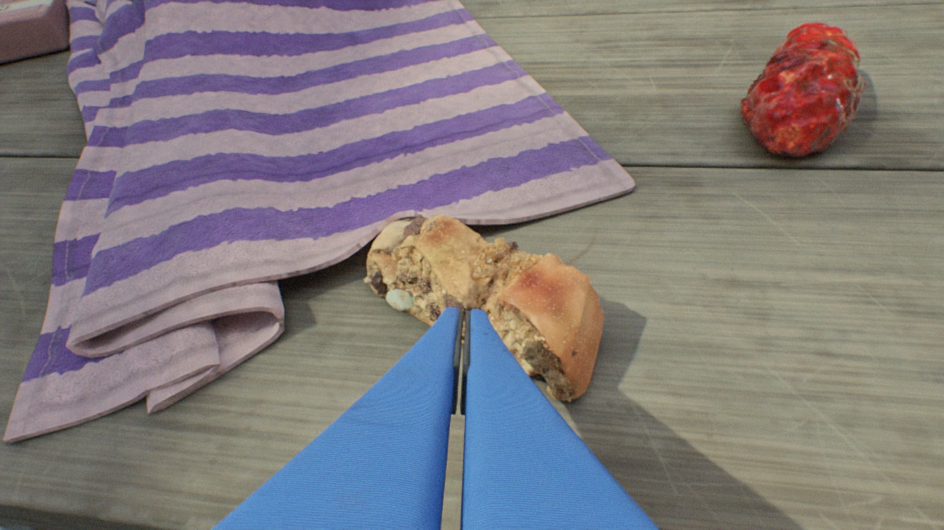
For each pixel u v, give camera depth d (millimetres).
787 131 203
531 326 138
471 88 275
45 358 172
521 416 73
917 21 288
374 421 69
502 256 156
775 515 123
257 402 157
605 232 194
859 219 187
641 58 286
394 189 220
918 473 127
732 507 125
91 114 275
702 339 158
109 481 143
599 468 62
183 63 290
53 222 229
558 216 203
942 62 256
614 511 54
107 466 146
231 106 261
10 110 311
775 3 321
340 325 174
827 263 174
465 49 308
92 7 392
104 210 215
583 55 295
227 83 281
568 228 197
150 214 202
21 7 355
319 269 181
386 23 345
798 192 200
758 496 126
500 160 226
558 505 54
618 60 287
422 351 96
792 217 191
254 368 165
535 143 234
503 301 145
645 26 314
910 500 123
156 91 266
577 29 319
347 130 256
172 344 163
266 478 140
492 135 242
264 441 148
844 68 210
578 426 142
